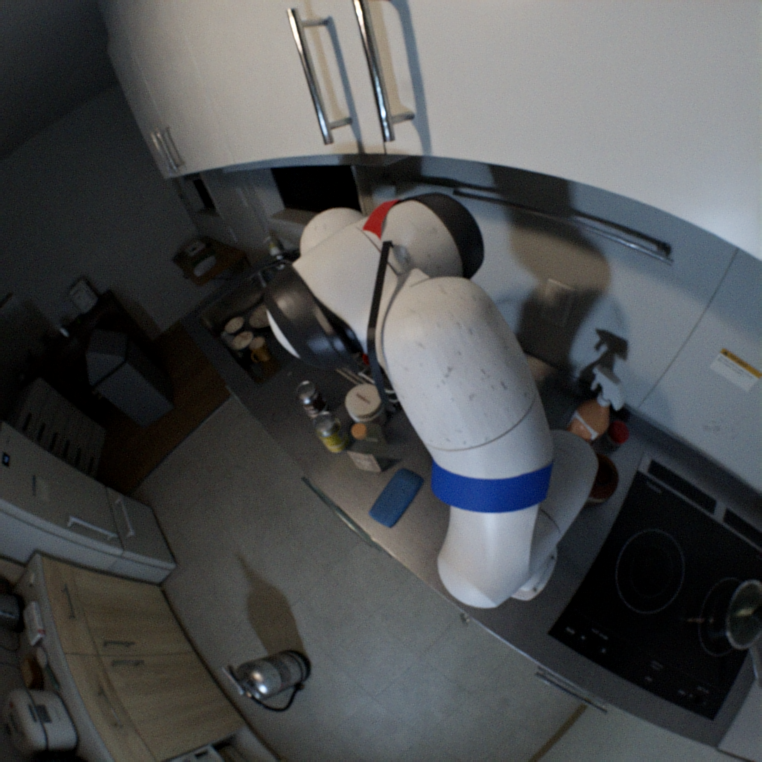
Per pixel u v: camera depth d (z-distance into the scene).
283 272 0.247
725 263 0.303
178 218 2.431
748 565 0.340
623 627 0.398
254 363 1.362
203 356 2.535
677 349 0.475
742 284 0.293
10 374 1.630
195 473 1.806
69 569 0.772
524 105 0.171
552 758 0.495
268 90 0.318
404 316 0.202
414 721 0.816
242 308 1.564
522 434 0.217
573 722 0.619
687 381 0.490
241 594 1.296
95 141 1.443
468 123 0.215
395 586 1.252
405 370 0.208
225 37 0.261
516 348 0.212
